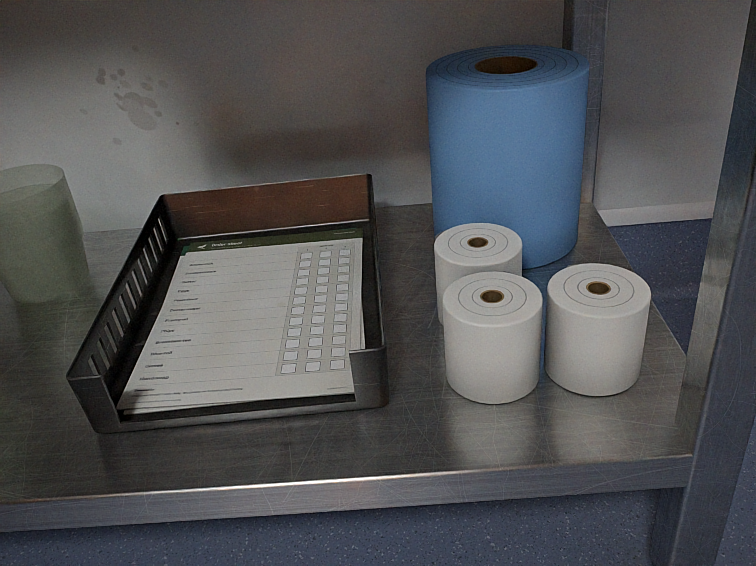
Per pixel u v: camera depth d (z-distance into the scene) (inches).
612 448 20.48
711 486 20.62
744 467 29.28
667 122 34.99
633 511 27.94
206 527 29.16
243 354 25.56
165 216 32.90
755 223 15.92
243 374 24.57
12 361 26.88
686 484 20.62
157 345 26.50
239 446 21.92
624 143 35.56
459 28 32.47
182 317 28.00
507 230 25.66
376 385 22.15
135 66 33.25
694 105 34.53
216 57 33.06
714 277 17.61
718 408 18.96
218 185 36.60
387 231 33.13
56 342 27.71
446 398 22.95
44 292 31.15
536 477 20.38
